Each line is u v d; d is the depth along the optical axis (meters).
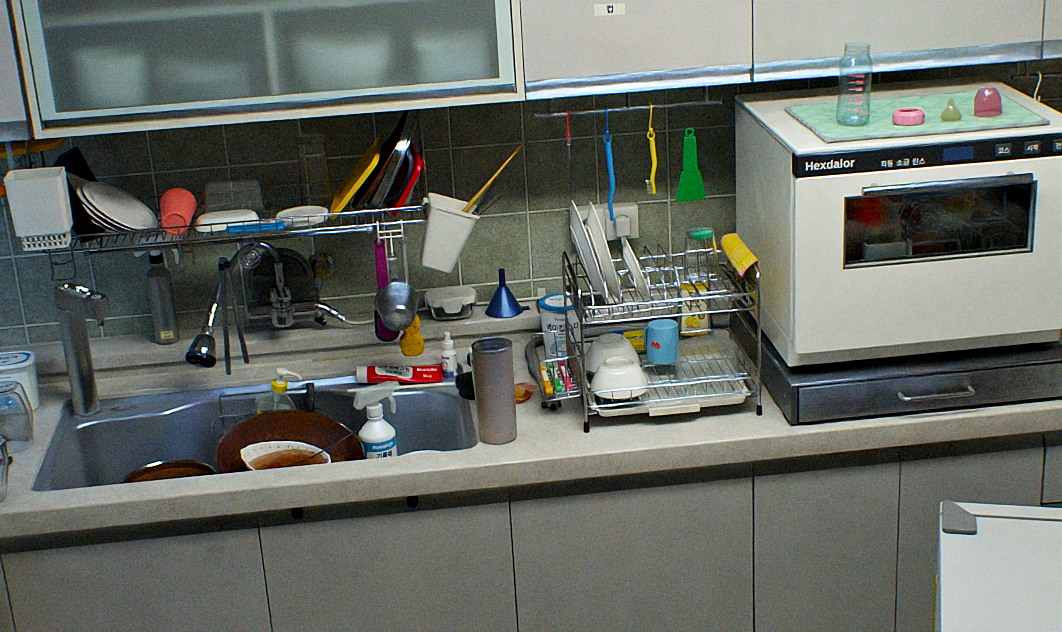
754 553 3.148
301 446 3.269
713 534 3.121
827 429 3.050
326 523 3.012
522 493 3.051
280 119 3.086
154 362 3.475
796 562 3.166
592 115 3.507
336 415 3.441
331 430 3.342
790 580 3.179
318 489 2.963
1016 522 2.675
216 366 3.508
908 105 3.122
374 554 3.047
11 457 3.107
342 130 3.452
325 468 3.007
